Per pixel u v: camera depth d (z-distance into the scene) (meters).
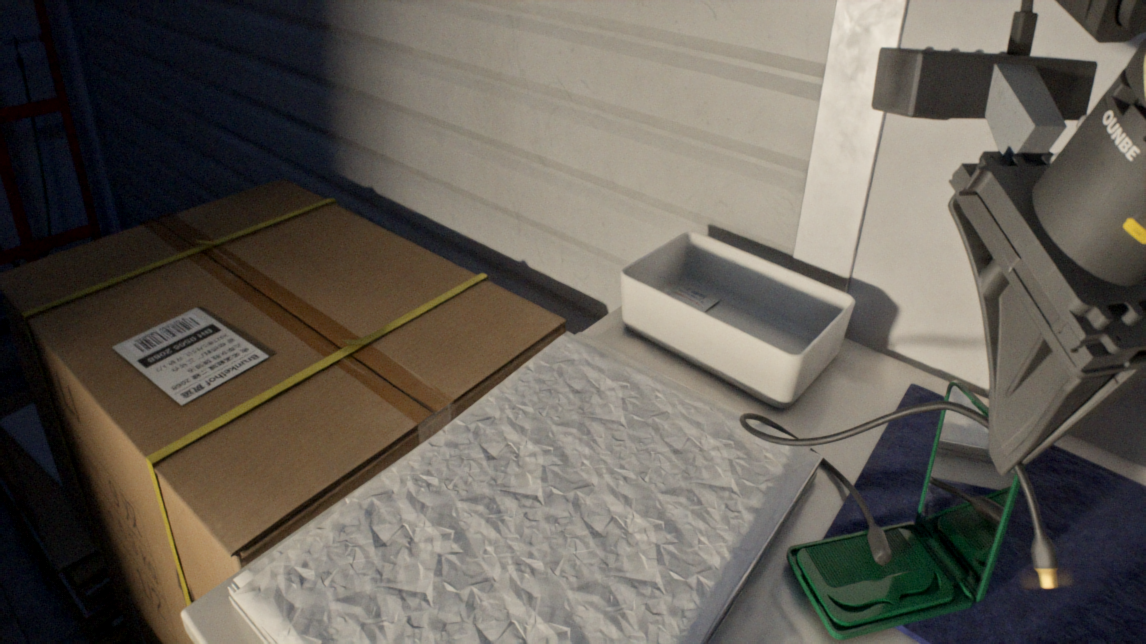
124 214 2.124
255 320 0.803
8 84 1.888
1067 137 0.531
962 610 0.425
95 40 1.857
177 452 0.622
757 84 0.679
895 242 0.642
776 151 0.686
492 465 0.495
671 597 0.411
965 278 0.611
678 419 0.546
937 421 0.576
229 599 0.414
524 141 0.908
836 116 0.637
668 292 0.728
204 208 1.050
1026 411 0.335
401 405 0.692
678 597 0.412
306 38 1.170
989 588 0.439
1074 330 0.281
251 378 0.717
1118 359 0.287
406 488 0.473
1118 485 0.521
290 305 0.832
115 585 1.077
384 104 1.087
